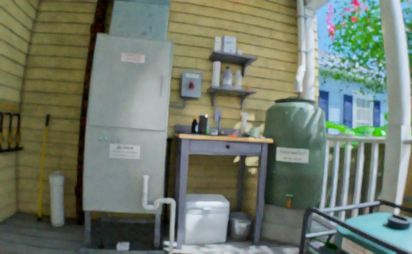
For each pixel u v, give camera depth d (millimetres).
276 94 2258
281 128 1672
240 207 2053
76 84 1835
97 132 1363
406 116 1178
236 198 2119
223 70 2132
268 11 2279
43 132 1755
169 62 1479
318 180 1612
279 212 1681
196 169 2047
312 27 2252
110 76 1390
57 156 1779
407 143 1130
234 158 2133
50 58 1784
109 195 1365
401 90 1182
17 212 1647
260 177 1640
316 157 1598
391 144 1230
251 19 2225
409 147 1179
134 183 1404
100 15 1771
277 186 1653
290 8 2347
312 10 2264
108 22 1904
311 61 2227
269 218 1708
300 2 2185
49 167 1750
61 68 1799
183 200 1509
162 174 1447
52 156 1769
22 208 1673
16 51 1552
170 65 1482
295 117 1627
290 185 1596
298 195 1581
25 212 1675
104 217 1773
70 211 1780
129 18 1485
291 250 1529
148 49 1450
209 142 1562
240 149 1612
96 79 1369
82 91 1840
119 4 1471
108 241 1479
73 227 1612
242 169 2064
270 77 2243
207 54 2105
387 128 1269
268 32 2264
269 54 2253
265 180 1763
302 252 906
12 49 1492
